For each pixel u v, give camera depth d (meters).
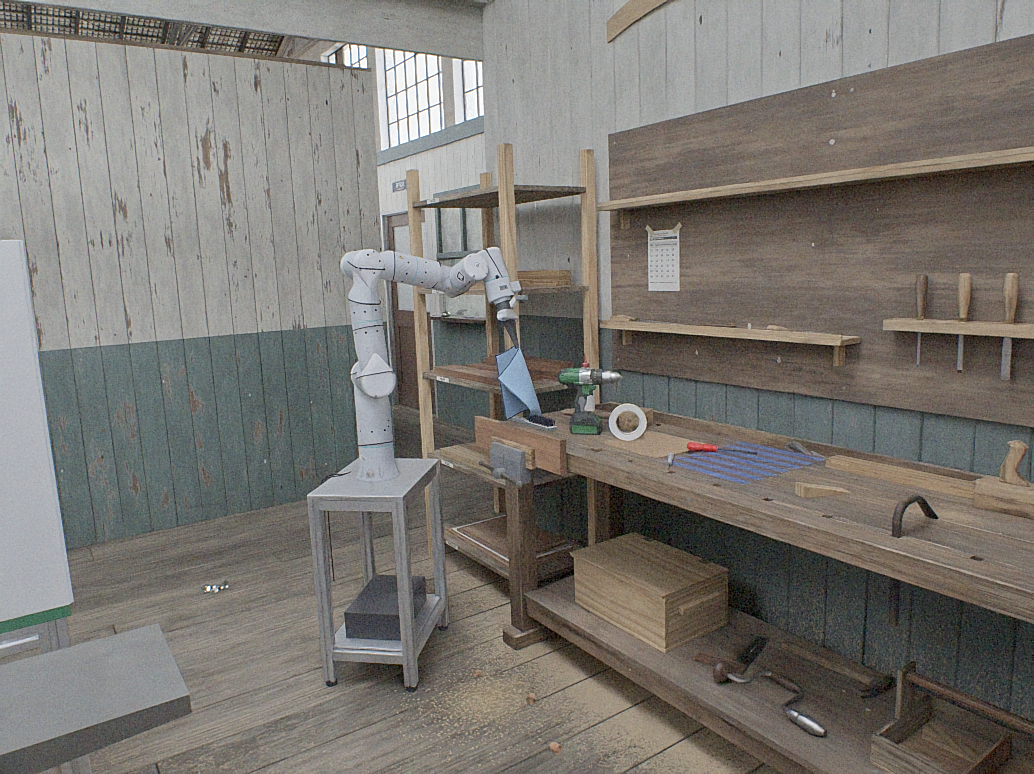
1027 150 1.651
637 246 2.882
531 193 2.970
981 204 1.845
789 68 2.262
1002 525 1.552
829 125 2.159
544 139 3.307
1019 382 1.823
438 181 6.526
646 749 2.187
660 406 2.910
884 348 2.105
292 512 4.491
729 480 1.949
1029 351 1.796
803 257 2.286
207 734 2.334
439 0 3.456
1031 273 1.771
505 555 3.235
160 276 4.114
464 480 5.026
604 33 2.910
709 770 2.083
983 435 1.926
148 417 4.159
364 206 4.749
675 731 2.266
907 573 1.434
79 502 4.005
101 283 3.951
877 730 1.761
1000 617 1.941
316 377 4.694
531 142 3.389
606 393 3.169
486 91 3.639
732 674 2.174
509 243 2.818
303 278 4.577
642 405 2.994
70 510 3.984
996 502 1.628
